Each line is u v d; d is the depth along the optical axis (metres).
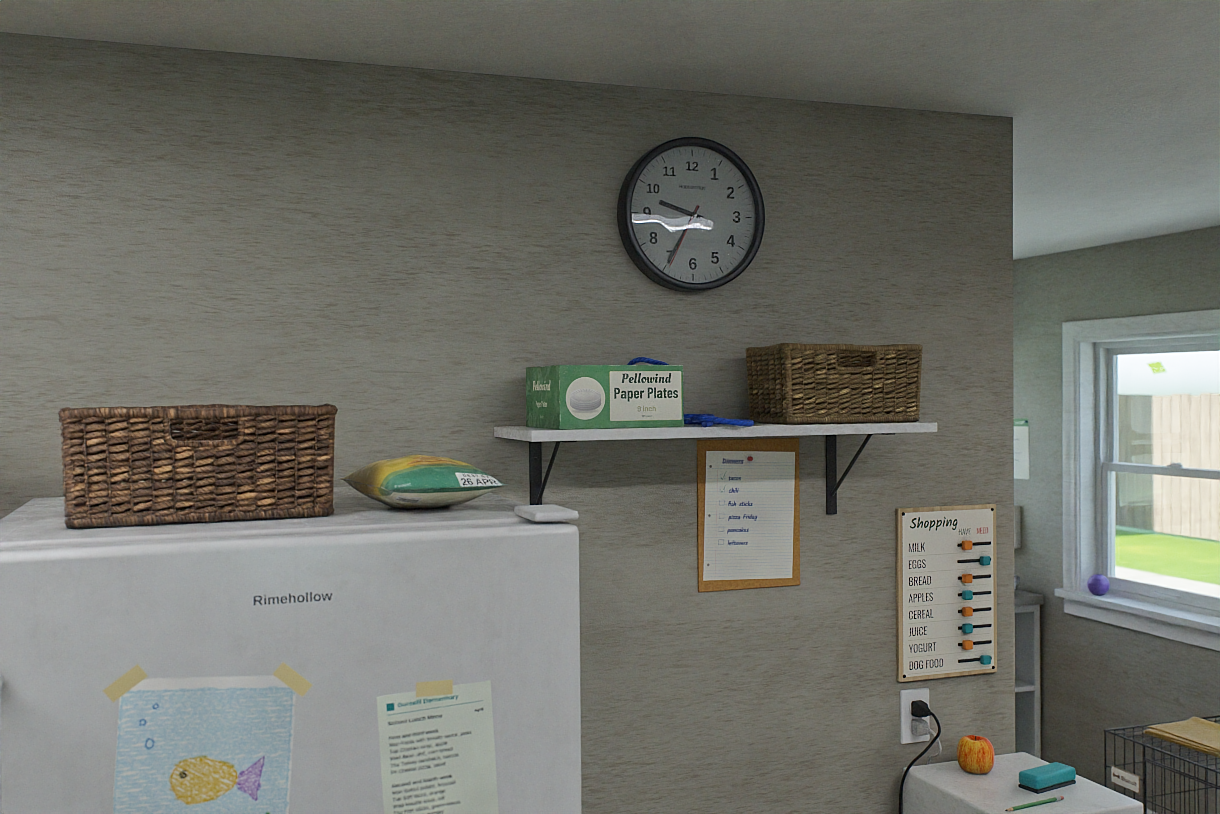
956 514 2.542
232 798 1.353
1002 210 2.587
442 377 2.176
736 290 2.374
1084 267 5.045
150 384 2.009
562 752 1.486
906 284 2.507
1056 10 1.864
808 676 2.439
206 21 1.879
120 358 1.993
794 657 2.428
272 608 1.366
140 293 2.002
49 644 1.288
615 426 2.027
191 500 1.502
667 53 2.076
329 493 1.568
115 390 1.991
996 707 2.597
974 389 2.568
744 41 2.009
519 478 2.228
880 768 2.500
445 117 2.173
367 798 1.405
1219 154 3.040
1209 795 4.468
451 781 1.438
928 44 2.039
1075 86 2.335
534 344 2.234
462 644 1.441
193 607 1.337
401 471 1.604
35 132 1.946
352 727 1.398
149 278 2.006
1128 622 4.819
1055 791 2.315
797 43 2.024
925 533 2.516
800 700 2.434
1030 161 3.103
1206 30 1.980
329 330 2.107
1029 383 5.385
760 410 2.250
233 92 2.048
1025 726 5.388
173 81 2.016
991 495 2.586
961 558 2.547
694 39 1.995
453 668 1.438
